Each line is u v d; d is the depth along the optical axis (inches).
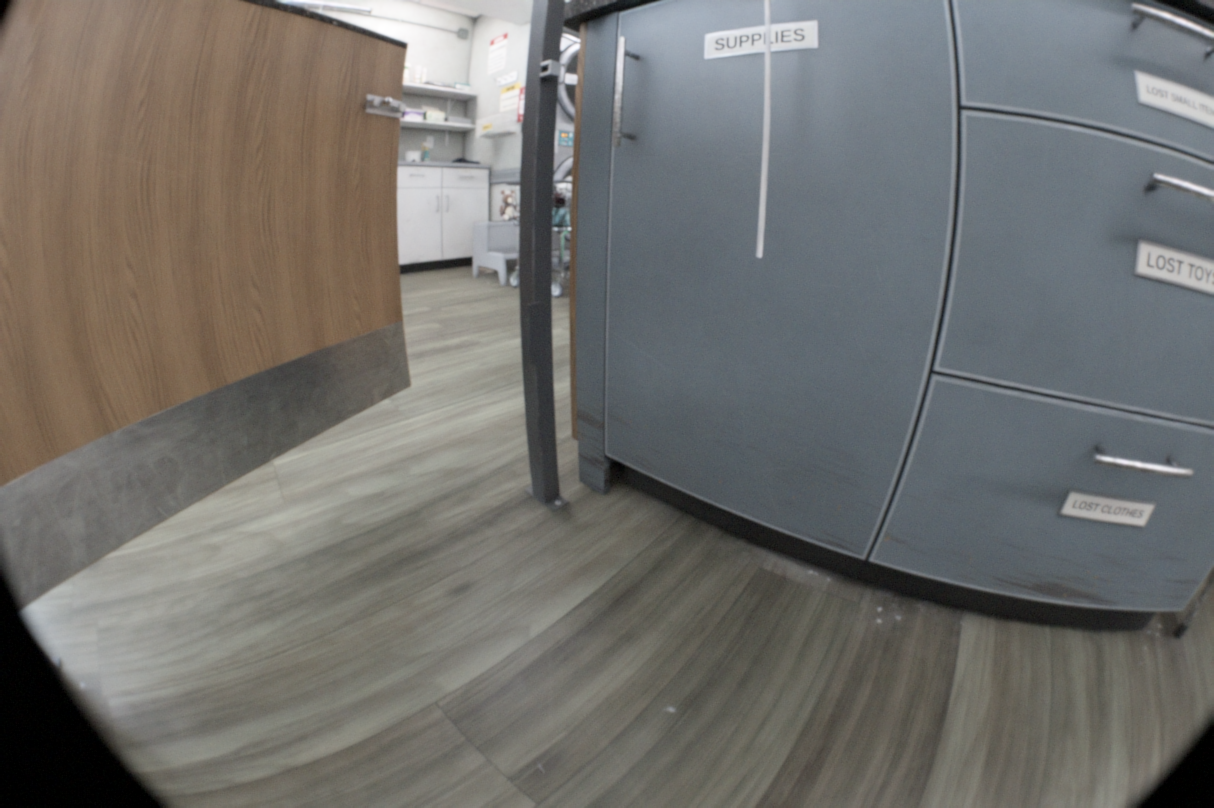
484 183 135.72
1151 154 7.99
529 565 22.53
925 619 16.72
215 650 8.25
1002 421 13.95
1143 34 6.56
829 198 17.81
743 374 21.84
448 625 16.81
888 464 17.50
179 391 13.22
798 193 18.66
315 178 22.40
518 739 11.02
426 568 20.57
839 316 18.34
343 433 33.38
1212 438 5.95
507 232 115.80
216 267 15.83
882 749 9.43
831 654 15.88
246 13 13.36
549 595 20.34
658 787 9.23
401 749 8.72
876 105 15.69
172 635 6.89
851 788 7.81
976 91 12.83
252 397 18.50
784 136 18.56
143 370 10.87
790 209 19.03
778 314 20.19
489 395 45.86
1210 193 5.39
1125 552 8.86
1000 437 14.01
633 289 25.52
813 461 19.95
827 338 18.82
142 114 9.00
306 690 9.49
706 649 17.10
